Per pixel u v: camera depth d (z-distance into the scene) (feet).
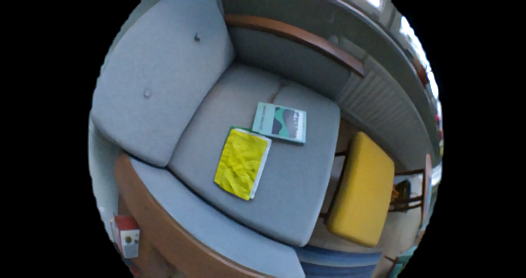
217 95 1.393
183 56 0.807
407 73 0.847
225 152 1.146
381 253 1.601
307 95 1.424
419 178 2.277
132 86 0.457
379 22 0.726
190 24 0.690
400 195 1.933
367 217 1.049
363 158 1.300
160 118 0.812
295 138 1.173
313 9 1.197
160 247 0.384
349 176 1.296
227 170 1.077
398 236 1.645
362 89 1.753
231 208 1.012
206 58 1.060
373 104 1.822
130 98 0.472
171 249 0.400
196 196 1.087
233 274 0.409
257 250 0.709
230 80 1.475
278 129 1.198
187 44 0.783
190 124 1.262
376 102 1.734
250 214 0.998
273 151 1.188
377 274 1.248
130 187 0.456
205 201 1.118
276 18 1.613
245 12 1.651
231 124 1.269
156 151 0.840
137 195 0.455
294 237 0.935
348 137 2.791
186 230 0.489
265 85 1.451
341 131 2.837
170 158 1.053
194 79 1.033
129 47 0.265
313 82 1.448
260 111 1.258
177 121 1.004
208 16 0.802
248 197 1.007
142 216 0.420
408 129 1.436
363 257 1.709
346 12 0.940
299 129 1.205
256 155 1.121
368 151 1.333
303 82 1.533
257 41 1.253
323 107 1.377
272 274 0.495
